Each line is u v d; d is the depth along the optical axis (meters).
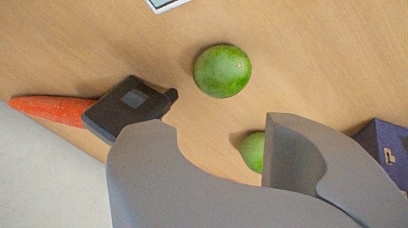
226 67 0.307
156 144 0.121
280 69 0.354
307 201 0.090
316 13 0.296
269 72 0.360
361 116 0.385
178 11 0.322
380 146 0.358
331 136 0.127
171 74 0.391
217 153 0.505
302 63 0.342
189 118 0.451
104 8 0.336
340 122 0.400
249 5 0.302
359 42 0.310
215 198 0.090
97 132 0.355
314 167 0.119
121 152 0.116
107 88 0.434
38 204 0.508
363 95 0.360
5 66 0.439
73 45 0.385
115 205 0.095
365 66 0.330
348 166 0.105
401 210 0.087
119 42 0.368
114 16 0.341
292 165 0.137
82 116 0.364
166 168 0.103
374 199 0.091
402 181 0.339
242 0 0.300
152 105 0.374
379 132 0.369
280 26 0.313
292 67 0.348
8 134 0.503
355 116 0.387
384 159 0.349
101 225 0.575
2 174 0.482
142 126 0.148
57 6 0.345
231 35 0.332
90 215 0.565
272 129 0.151
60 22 0.361
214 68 0.310
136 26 0.346
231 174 0.547
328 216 0.084
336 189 0.094
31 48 0.403
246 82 0.322
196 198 0.090
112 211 0.103
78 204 0.554
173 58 0.371
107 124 0.356
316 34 0.312
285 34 0.319
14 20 0.372
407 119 0.375
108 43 0.372
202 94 0.408
